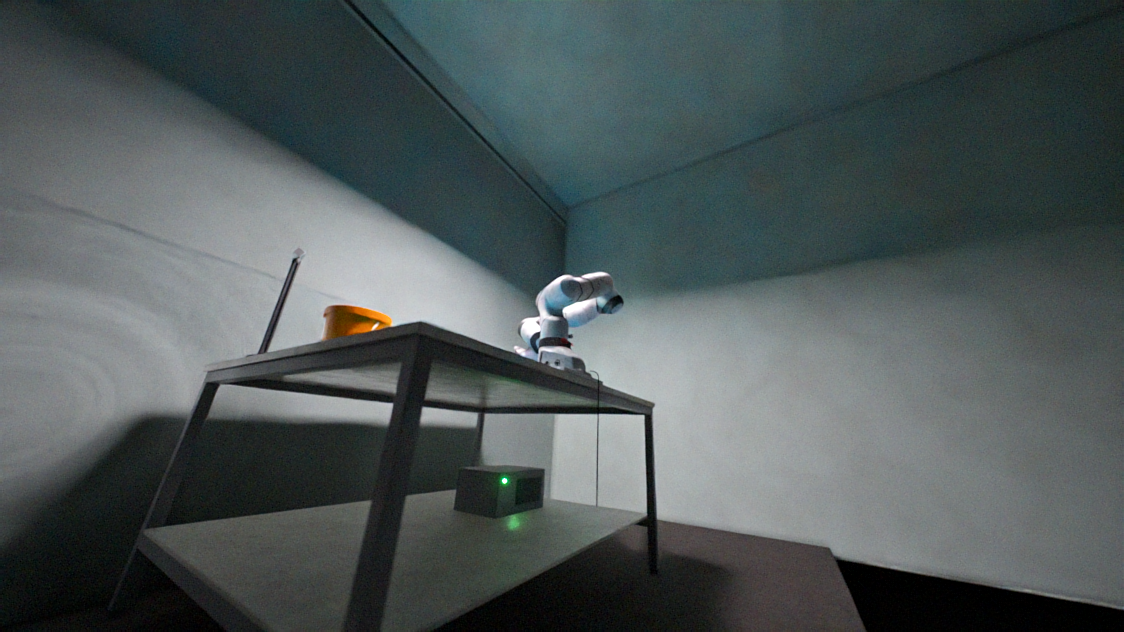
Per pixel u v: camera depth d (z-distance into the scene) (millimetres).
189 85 1412
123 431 1147
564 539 1156
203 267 1370
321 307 1715
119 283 1184
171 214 1315
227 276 1428
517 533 1201
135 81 1284
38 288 1050
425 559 917
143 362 1205
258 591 699
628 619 1117
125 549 1117
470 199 2760
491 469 1562
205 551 900
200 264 1364
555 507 1677
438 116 2589
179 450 1142
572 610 1158
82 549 1050
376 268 1993
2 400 976
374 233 2014
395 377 1165
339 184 1880
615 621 1101
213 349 1361
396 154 2222
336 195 1857
